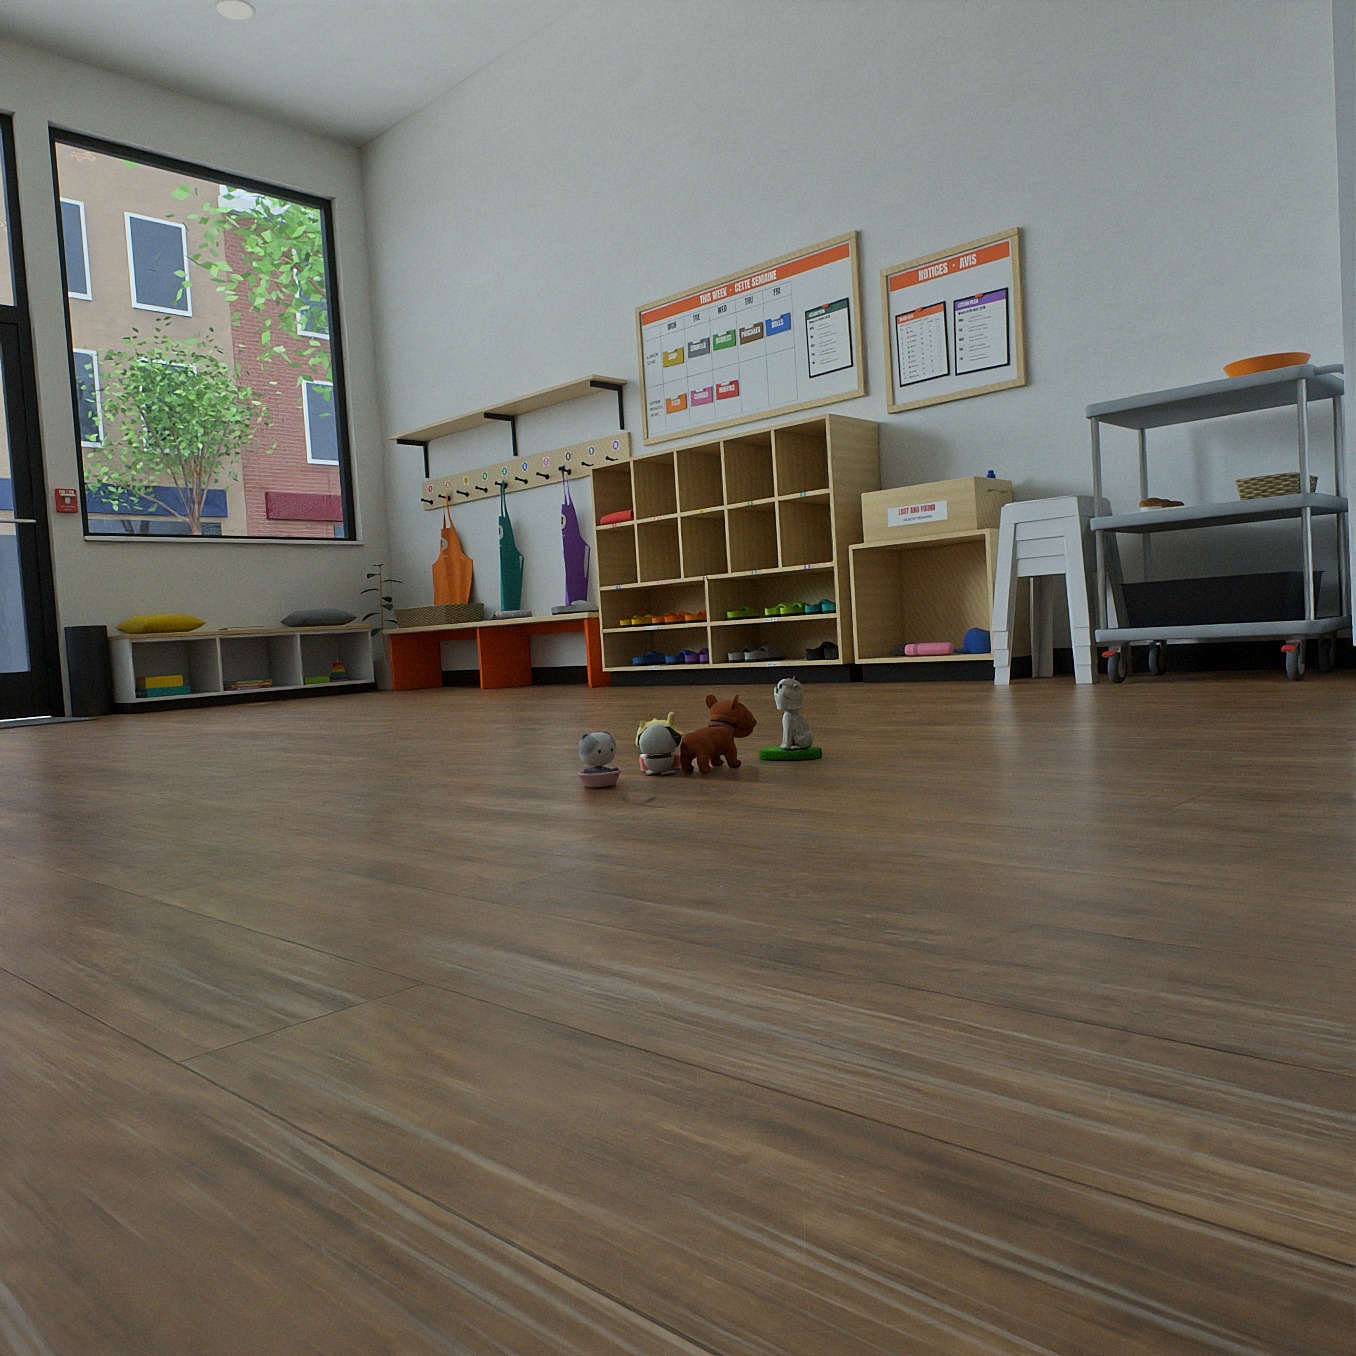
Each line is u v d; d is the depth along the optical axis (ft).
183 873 4.341
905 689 12.821
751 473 16.409
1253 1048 2.021
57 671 19.562
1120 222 13.036
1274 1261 1.371
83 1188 1.759
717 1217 1.554
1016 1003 2.329
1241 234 12.159
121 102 20.293
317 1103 2.035
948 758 6.390
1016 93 13.781
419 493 23.306
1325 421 11.742
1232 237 12.223
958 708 9.764
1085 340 13.425
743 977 2.615
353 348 23.677
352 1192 1.691
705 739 6.433
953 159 14.428
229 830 5.364
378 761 8.265
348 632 22.470
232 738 11.645
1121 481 13.258
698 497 16.945
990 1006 2.320
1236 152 12.131
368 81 21.111
